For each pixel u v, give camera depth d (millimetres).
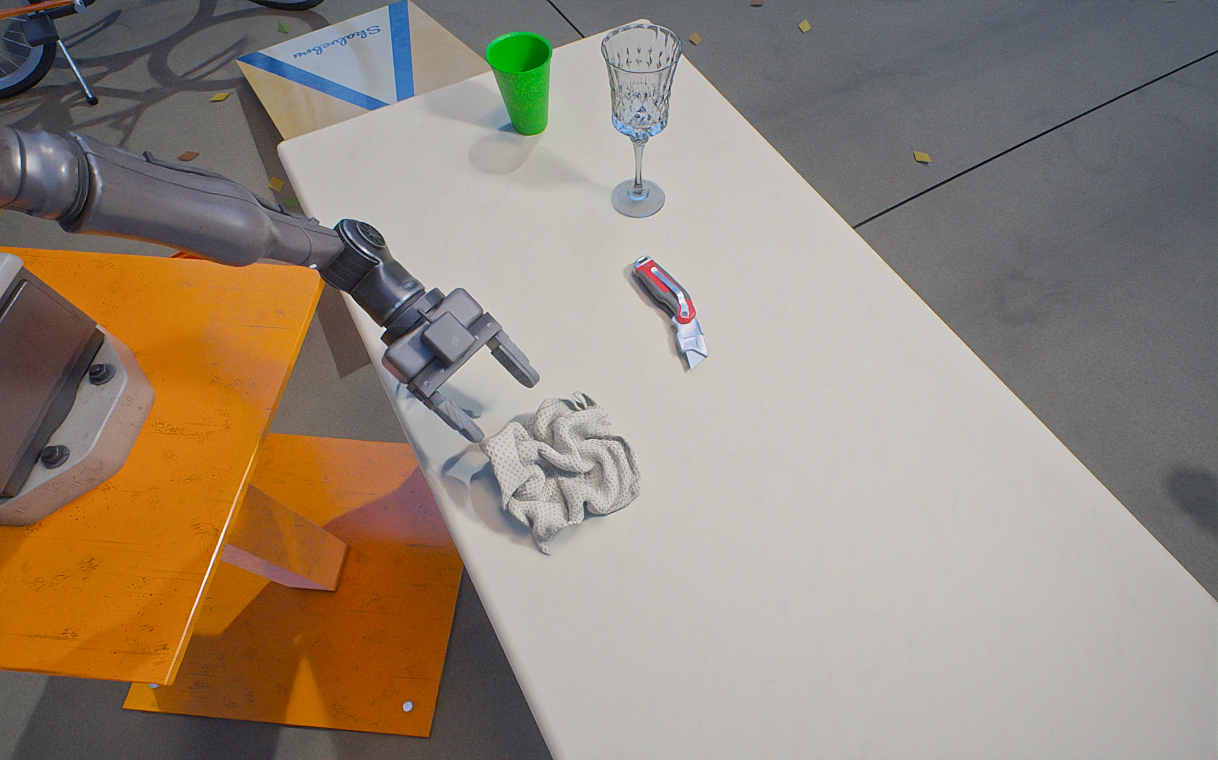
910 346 696
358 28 2017
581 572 581
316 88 1795
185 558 614
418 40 1916
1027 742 518
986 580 578
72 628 584
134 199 357
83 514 635
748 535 598
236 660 1226
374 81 1783
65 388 633
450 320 519
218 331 737
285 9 2217
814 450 638
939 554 589
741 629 558
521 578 579
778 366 684
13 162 313
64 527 629
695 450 638
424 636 1246
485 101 883
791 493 617
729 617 563
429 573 1303
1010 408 660
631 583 577
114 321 744
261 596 1282
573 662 546
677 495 616
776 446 640
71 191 332
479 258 753
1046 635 556
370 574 1302
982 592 573
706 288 733
